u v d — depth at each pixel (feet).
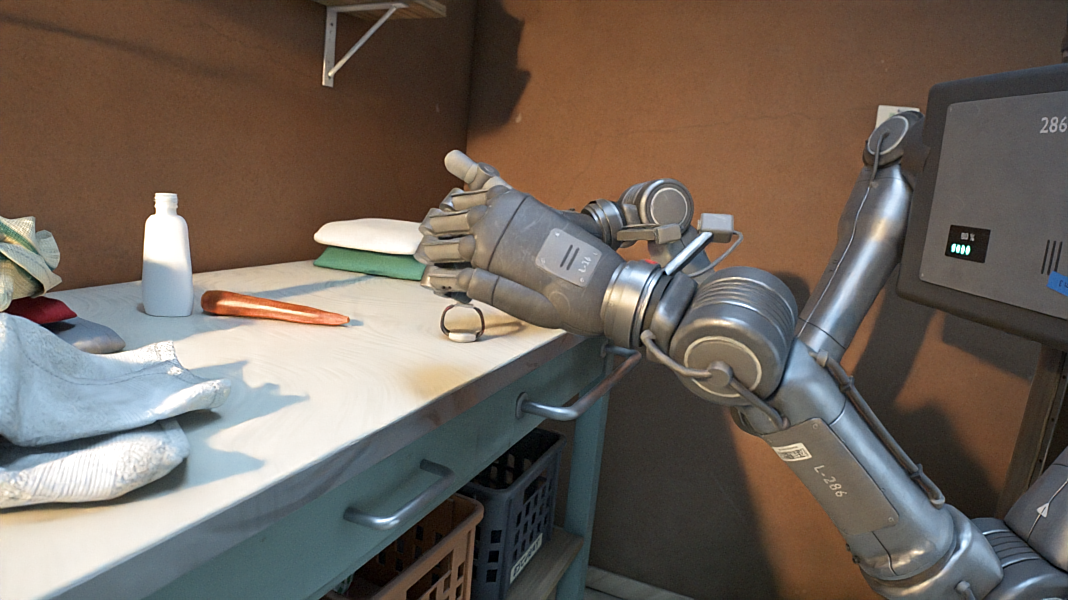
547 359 2.349
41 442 1.030
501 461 3.782
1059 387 2.420
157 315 2.163
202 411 1.402
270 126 3.320
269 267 3.345
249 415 1.409
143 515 0.967
